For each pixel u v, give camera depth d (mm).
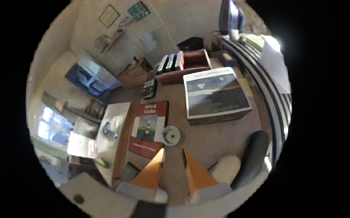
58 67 890
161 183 130
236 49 147
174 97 256
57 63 818
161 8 614
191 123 162
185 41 975
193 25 780
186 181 110
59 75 983
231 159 72
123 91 2227
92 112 2098
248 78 530
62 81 1114
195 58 265
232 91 108
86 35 914
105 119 455
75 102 1564
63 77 1124
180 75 233
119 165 267
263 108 341
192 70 198
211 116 115
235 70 171
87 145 296
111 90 3078
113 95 2587
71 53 1200
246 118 106
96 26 791
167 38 1125
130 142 235
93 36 1003
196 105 140
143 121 254
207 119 128
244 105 84
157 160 70
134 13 594
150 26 941
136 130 249
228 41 179
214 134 141
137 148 210
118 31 886
